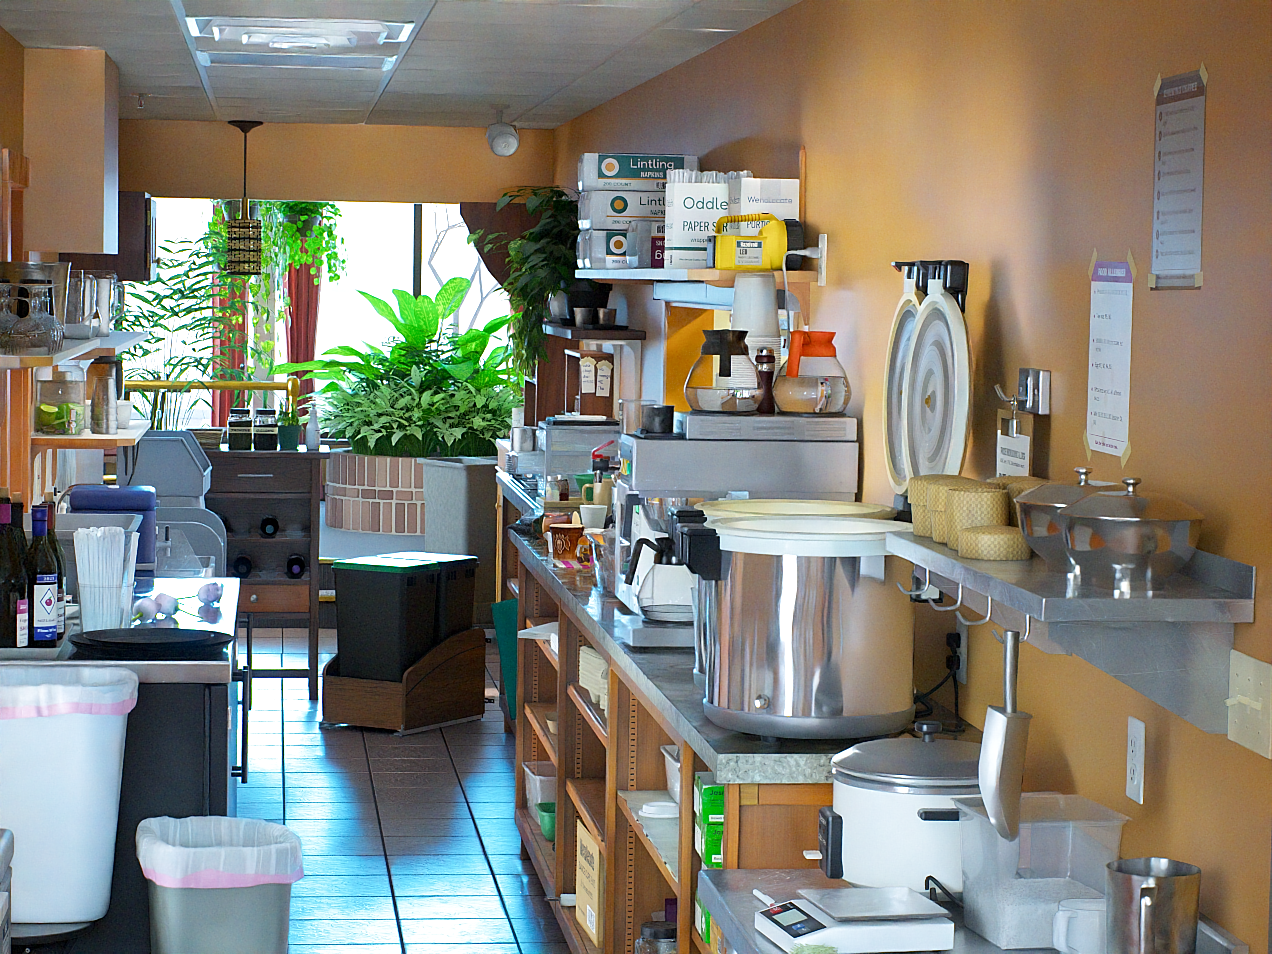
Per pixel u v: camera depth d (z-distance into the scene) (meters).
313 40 7.961
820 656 4.904
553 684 9.091
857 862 4.421
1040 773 4.767
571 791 7.627
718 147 8.319
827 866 4.456
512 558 11.617
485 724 11.861
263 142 13.145
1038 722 4.783
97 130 8.958
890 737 5.064
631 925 6.644
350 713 11.619
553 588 7.719
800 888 4.537
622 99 10.649
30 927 6.050
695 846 5.379
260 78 10.151
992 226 5.125
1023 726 3.852
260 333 18.949
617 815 6.628
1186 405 4.024
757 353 6.349
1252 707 3.688
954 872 4.374
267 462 12.377
